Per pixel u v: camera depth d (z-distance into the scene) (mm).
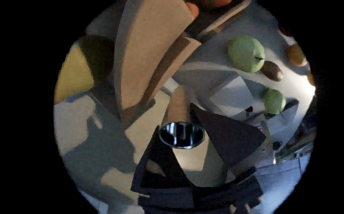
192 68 218
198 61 194
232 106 239
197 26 99
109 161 82
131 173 102
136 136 148
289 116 140
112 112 85
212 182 214
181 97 101
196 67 212
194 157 220
